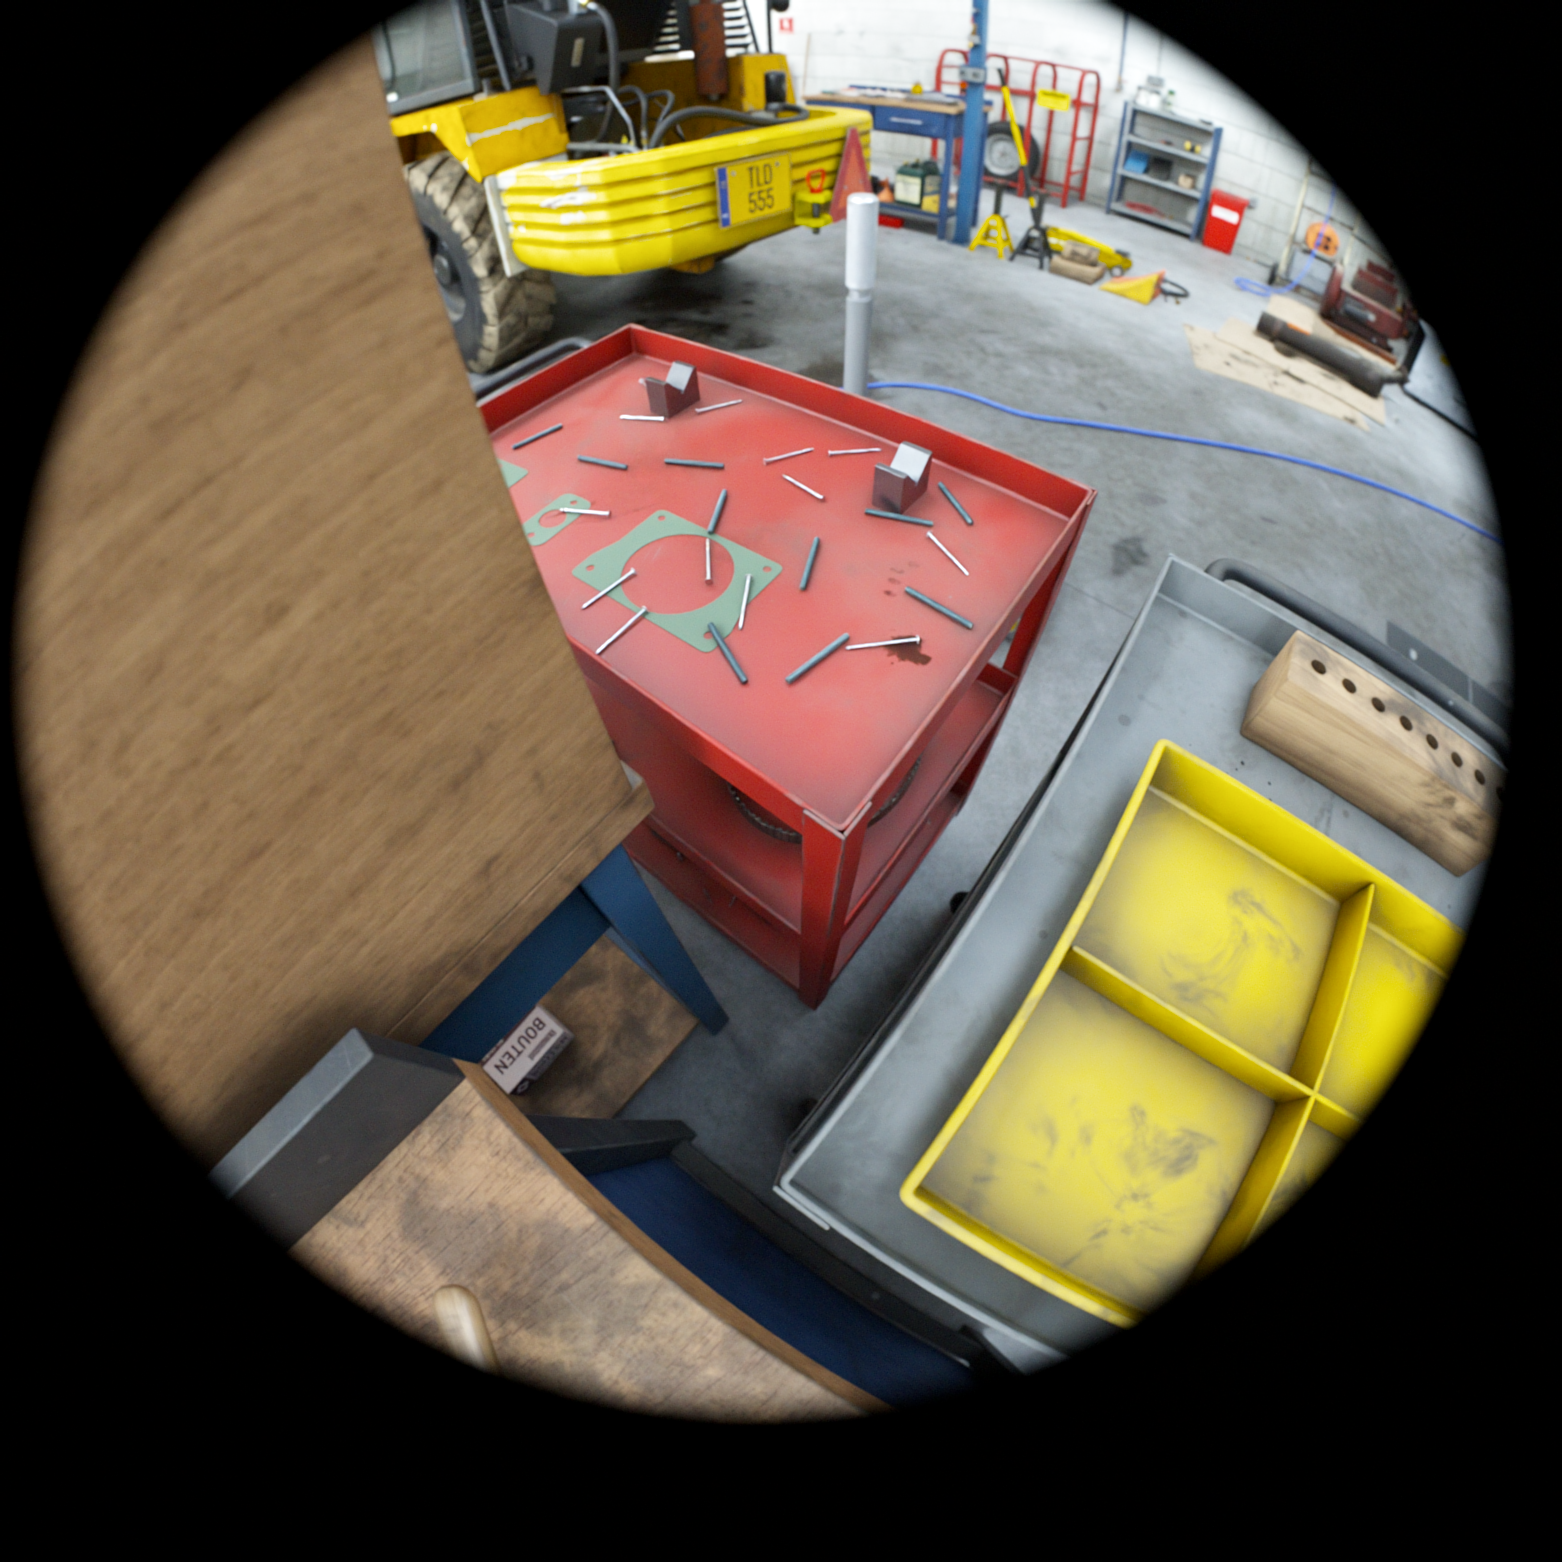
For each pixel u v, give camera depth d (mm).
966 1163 301
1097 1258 254
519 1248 255
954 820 1296
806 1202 265
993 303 2909
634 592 615
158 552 127
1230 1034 323
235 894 189
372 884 247
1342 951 325
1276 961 346
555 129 1783
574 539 669
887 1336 574
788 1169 276
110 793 137
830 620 582
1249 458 2078
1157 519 1853
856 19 4460
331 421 153
